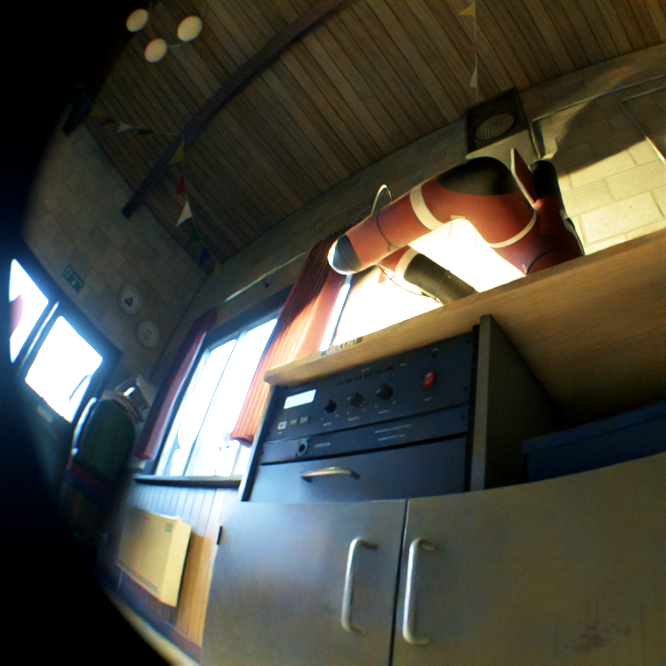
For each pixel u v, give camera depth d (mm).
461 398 602
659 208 1398
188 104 2922
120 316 3186
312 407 762
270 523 568
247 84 2873
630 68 2414
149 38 2305
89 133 2857
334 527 511
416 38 2690
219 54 2613
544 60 2787
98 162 3028
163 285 3825
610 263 595
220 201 3757
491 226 904
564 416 897
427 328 712
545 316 679
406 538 453
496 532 411
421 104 3106
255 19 2432
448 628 350
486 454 513
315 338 1818
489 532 414
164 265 3885
